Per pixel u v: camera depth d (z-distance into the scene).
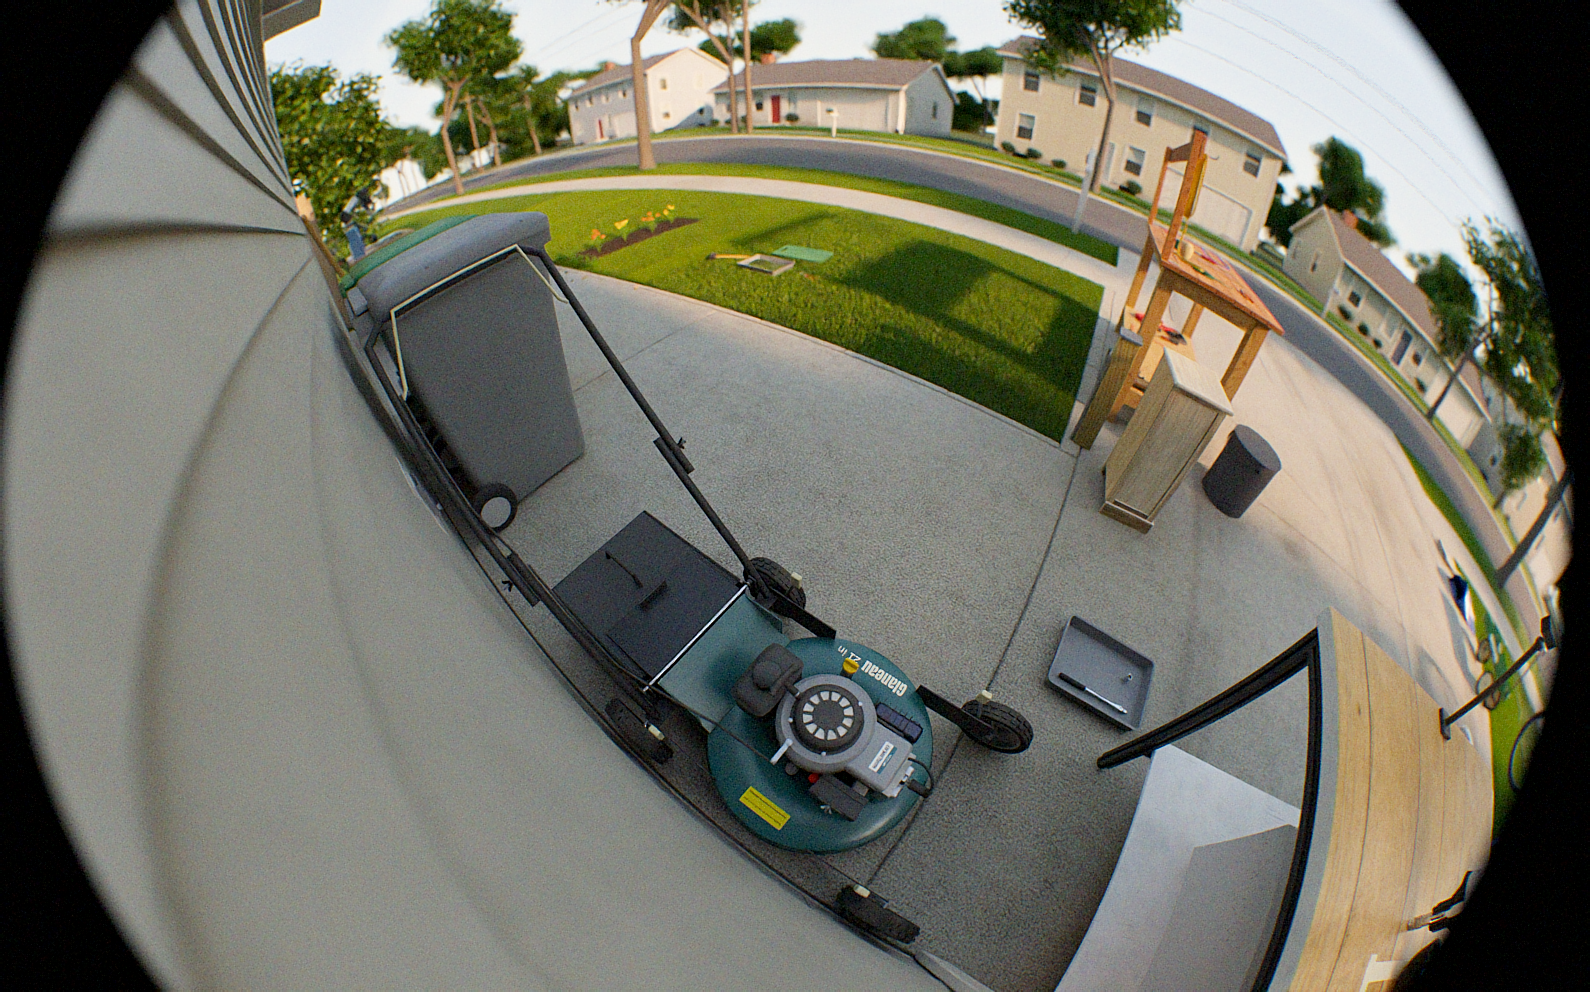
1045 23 7.286
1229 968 0.207
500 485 1.420
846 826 0.799
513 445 1.431
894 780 0.759
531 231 1.056
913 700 0.983
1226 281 1.307
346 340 1.289
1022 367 2.199
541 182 9.699
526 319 1.228
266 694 0.071
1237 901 0.318
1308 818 0.204
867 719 0.800
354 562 0.238
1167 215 11.364
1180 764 0.698
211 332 0.106
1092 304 2.959
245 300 0.177
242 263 0.186
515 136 35.577
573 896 0.151
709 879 0.390
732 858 0.649
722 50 13.571
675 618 1.034
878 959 0.465
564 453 1.655
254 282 0.214
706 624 1.018
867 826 0.796
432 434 1.642
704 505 1.041
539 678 0.696
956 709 0.931
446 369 1.078
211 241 0.114
